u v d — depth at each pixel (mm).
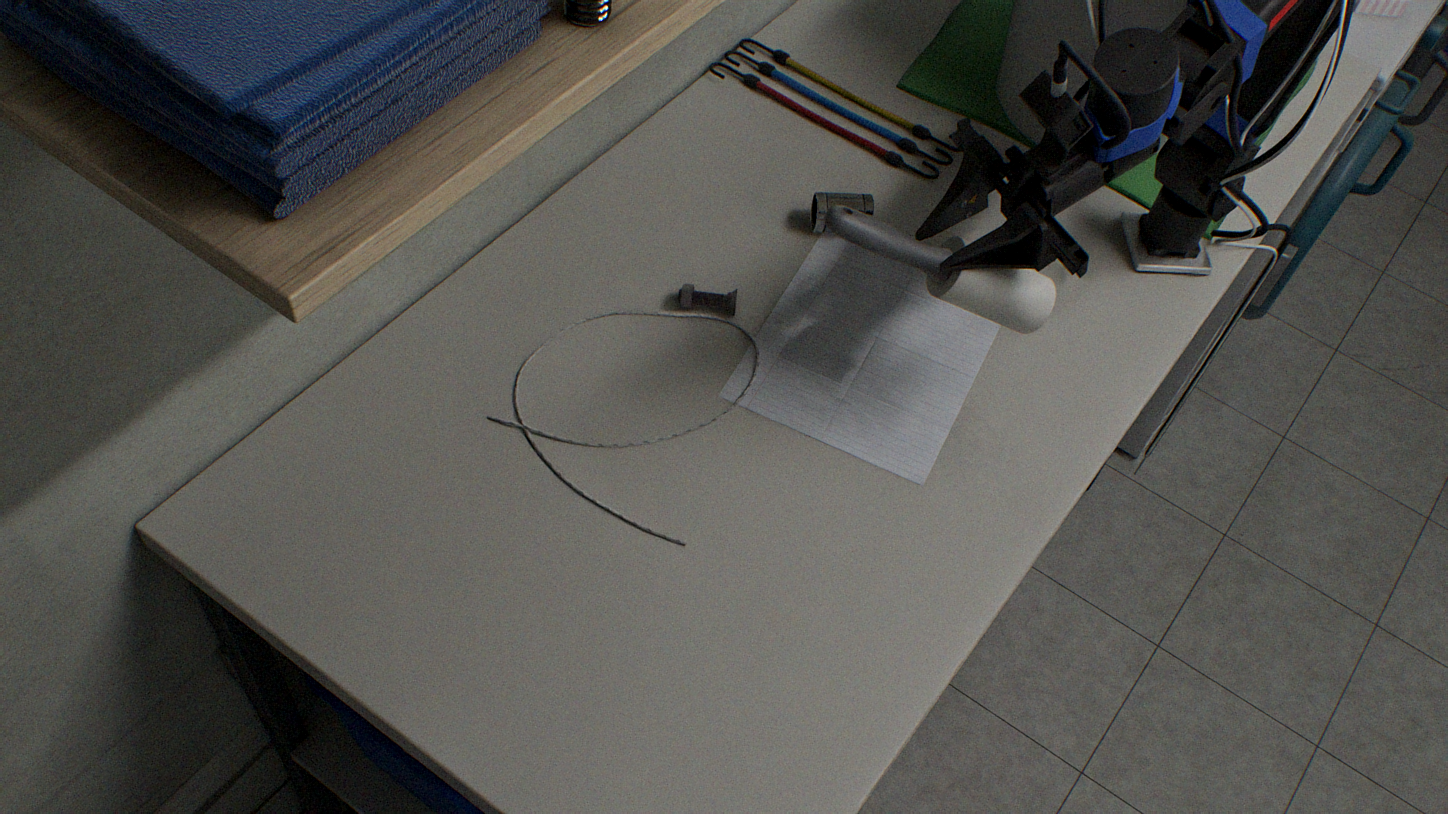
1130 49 921
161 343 930
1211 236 1325
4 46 628
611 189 1281
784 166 1325
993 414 1167
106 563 1019
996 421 1163
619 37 679
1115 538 2227
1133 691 2062
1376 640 2163
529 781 931
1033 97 912
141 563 1056
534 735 951
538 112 640
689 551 1053
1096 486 2286
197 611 1165
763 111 1370
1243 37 962
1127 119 883
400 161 610
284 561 1011
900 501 1102
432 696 960
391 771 1338
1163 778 1982
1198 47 979
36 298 813
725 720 973
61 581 986
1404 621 2190
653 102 1341
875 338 1203
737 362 1171
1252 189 1378
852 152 1348
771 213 1284
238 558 1009
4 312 798
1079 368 1209
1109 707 2041
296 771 1430
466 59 627
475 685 968
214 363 992
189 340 953
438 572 1019
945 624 1039
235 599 989
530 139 645
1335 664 2128
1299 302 2601
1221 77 978
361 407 1102
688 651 1002
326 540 1025
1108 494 2279
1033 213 953
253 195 577
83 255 825
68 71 607
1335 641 2153
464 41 617
